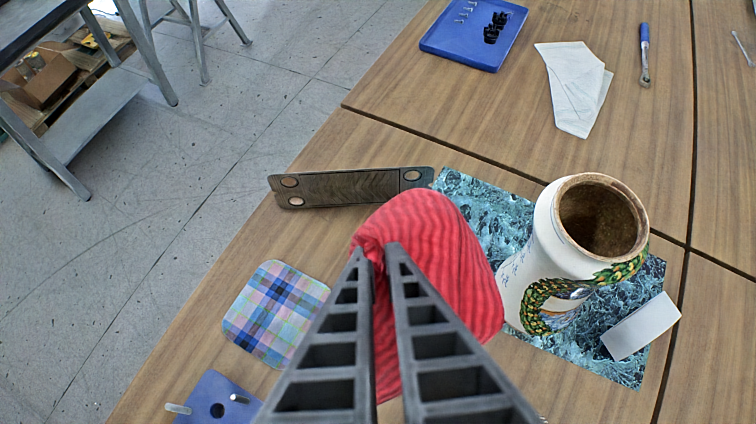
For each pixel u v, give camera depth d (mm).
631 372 553
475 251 170
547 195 438
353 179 658
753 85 884
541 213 428
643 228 395
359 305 106
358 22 2414
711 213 688
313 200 707
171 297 1545
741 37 1001
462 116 826
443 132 805
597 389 546
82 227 1732
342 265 668
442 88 871
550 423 528
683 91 864
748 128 802
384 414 548
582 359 571
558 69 880
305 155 788
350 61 2217
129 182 1854
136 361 1412
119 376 1380
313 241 692
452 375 82
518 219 698
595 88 839
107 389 1352
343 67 2192
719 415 503
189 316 630
